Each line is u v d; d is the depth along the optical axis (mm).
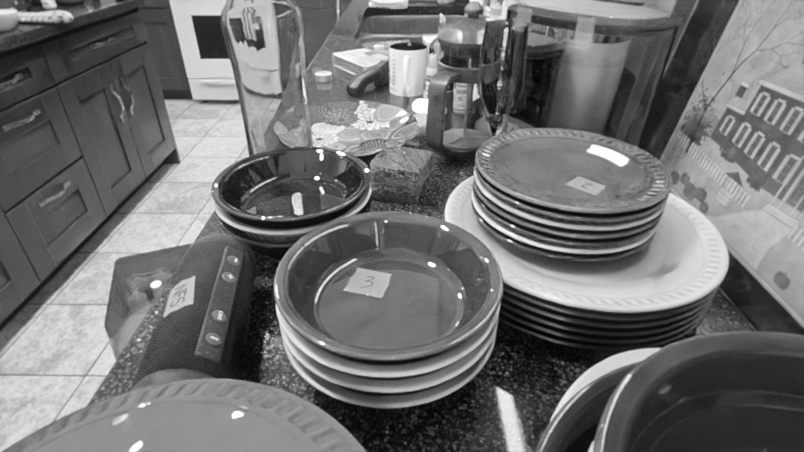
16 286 1635
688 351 215
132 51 2325
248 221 482
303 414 246
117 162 2223
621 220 397
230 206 478
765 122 480
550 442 219
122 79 2230
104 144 2125
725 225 514
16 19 1639
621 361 334
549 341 404
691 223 481
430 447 344
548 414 367
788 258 433
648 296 388
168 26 3467
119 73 2220
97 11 2019
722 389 227
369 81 1034
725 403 225
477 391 385
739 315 458
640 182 444
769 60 486
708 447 227
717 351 217
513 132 533
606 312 380
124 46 2259
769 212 460
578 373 400
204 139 3152
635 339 390
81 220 1964
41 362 1567
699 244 451
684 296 383
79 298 1831
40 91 1766
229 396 251
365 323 364
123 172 2271
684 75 620
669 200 517
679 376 211
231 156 2926
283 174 595
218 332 356
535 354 417
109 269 1983
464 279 396
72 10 2008
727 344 219
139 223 2282
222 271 409
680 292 389
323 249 409
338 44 1452
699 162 568
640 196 414
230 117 3503
